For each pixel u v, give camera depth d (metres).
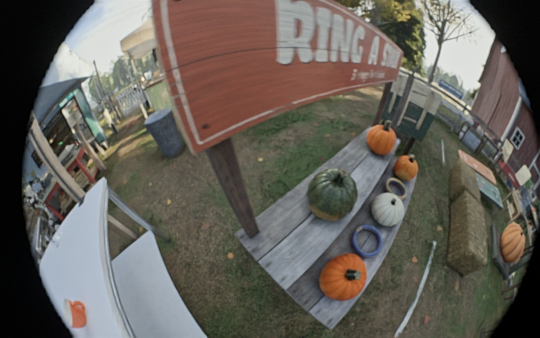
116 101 2.998
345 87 0.365
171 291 0.657
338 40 0.232
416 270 0.875
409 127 1.372
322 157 1.759
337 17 0.184
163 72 0.104
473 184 1.035
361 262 0.503
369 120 2.470
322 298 0.531
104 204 0.429
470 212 0.791
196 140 0.186
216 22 0.101
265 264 0.489
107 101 2.589
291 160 1.715
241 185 0.339
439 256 0.895
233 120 0.210
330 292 0.463
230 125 0.212
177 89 0.128
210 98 0.165
